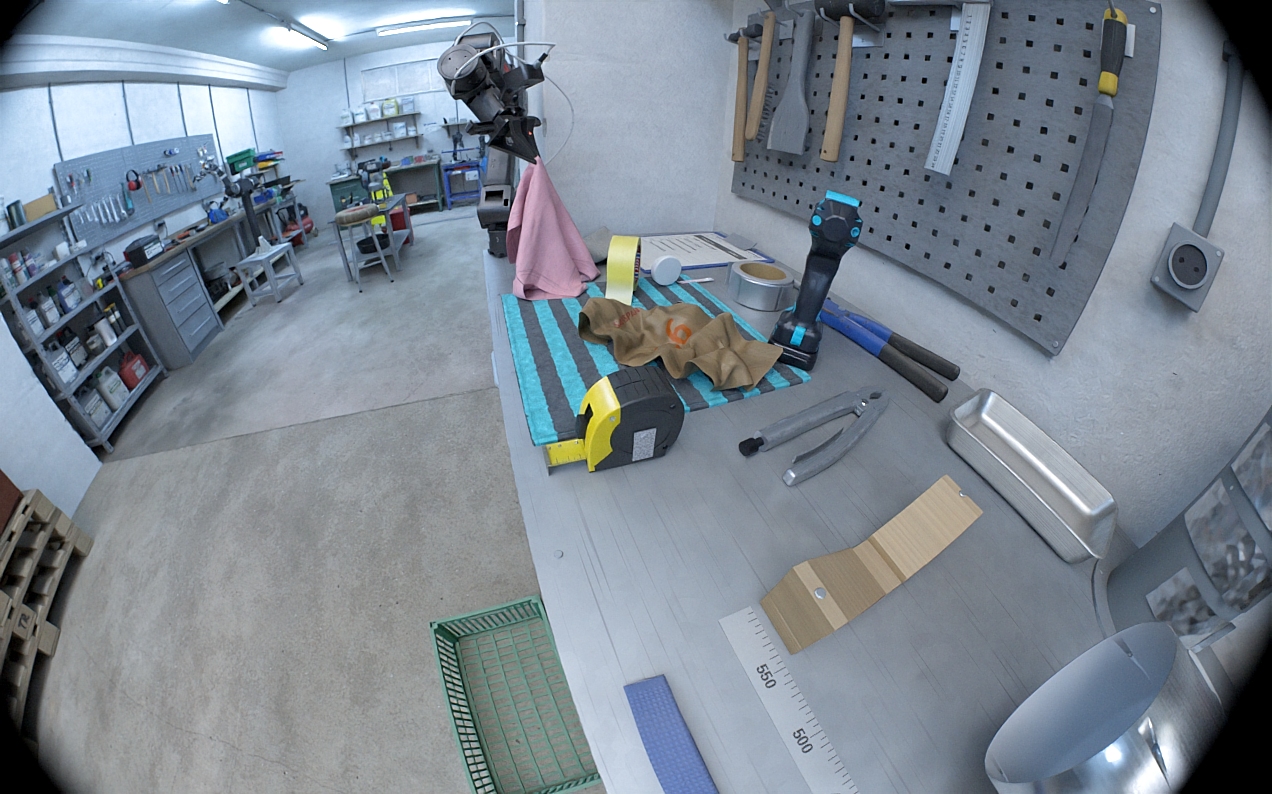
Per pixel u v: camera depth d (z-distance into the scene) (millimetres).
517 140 502
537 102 744
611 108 736
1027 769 66
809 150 597
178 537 900
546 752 645
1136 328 187
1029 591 187
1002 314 352
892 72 378
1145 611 96
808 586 175
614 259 549
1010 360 363
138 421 1373
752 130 634
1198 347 113
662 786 123
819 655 188
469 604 971
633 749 149
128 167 1307
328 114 4130
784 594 195
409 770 546
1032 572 200
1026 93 219
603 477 315
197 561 854
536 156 514
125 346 1530
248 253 3448
